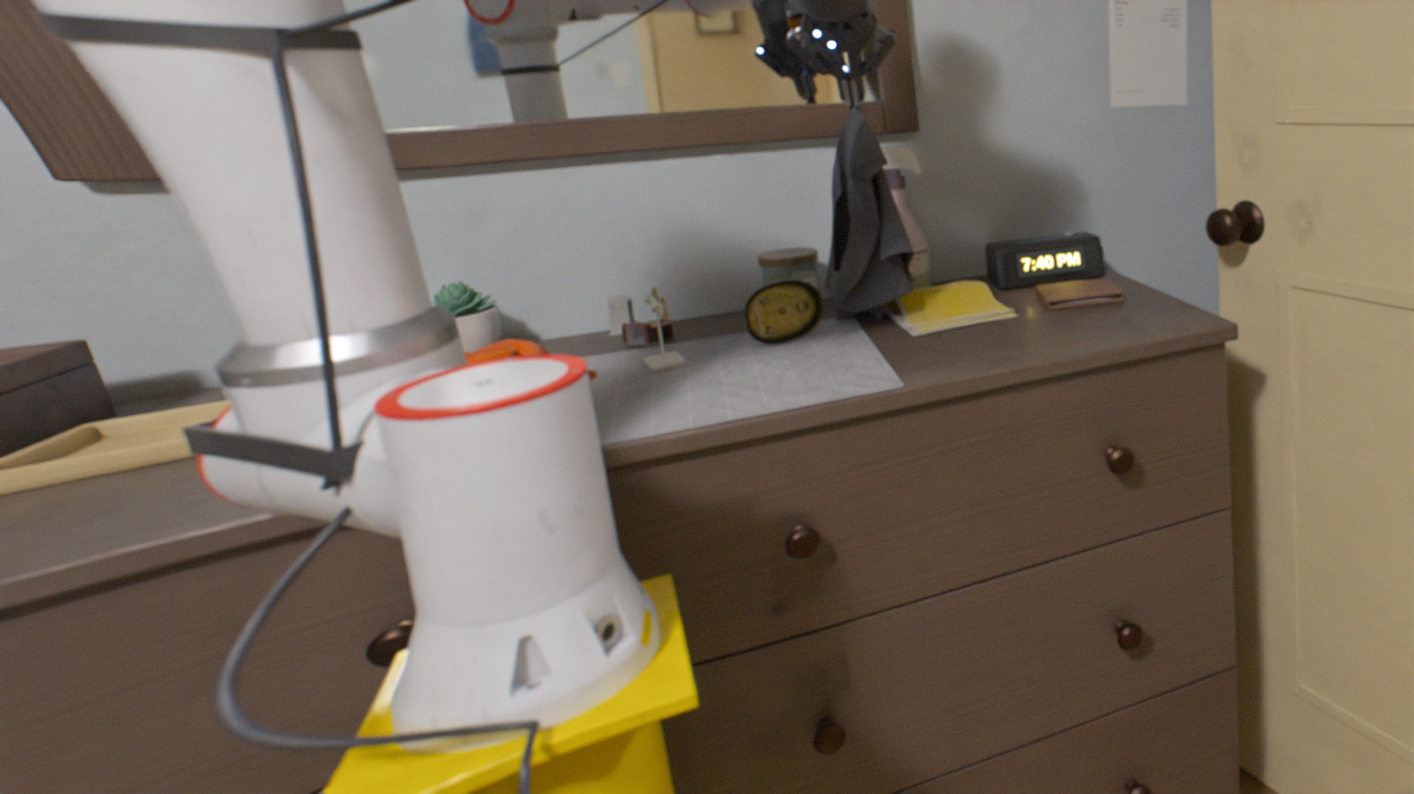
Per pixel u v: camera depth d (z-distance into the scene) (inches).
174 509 30.94
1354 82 43.84
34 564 28.87
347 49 23.95
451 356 26.05
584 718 23.06
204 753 30.82
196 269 42.80
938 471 39.70
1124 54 60.82
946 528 40.29
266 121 22.71
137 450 34.64
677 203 50.66
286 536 30.29
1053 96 59.16
